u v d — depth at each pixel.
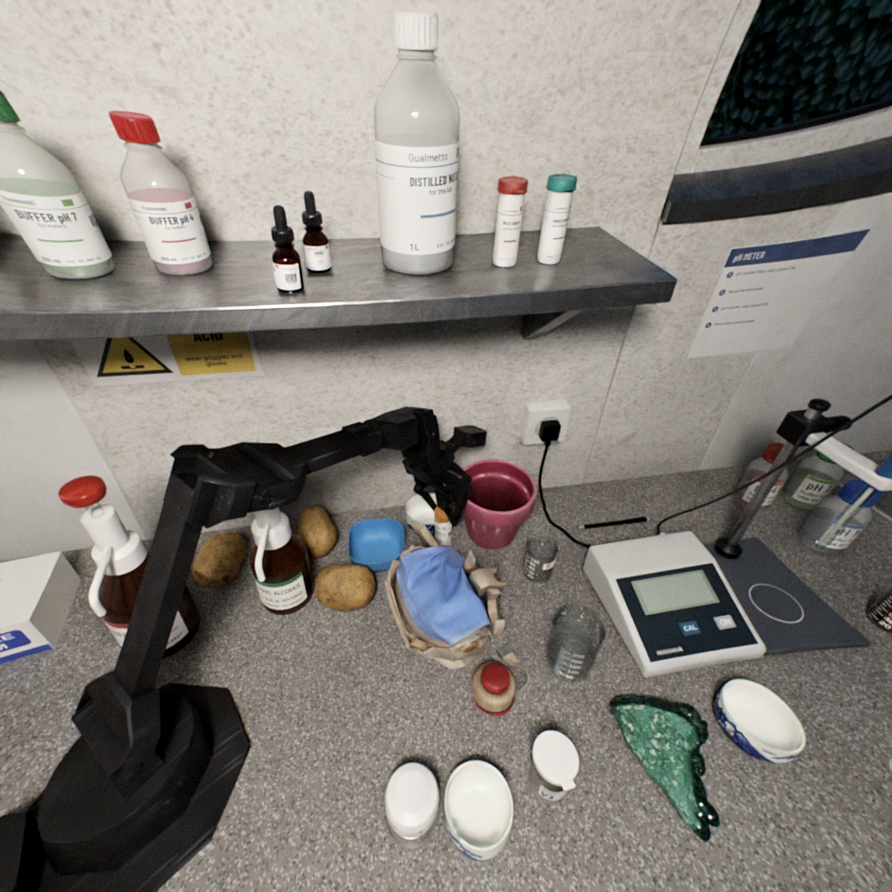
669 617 0.783
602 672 0.764
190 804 0.634
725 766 0.683
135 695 0.550
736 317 0.939
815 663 0.794
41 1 0.570
